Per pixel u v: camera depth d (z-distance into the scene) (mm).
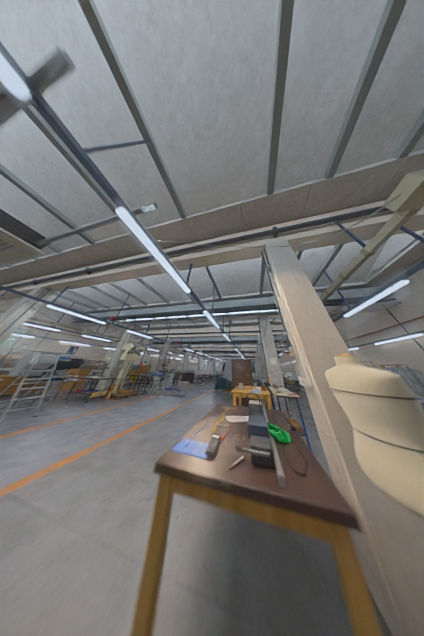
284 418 1177
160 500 522
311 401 1165
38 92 758
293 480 509
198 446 699
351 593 345
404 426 538
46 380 3446
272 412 1333
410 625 535
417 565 593
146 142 1737
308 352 1190
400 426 543
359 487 740
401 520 659
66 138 881
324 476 535
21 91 699
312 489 473
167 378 7098
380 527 662
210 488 493
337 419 910
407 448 516
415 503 452
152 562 446
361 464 619
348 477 771
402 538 634
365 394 628
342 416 912
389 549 627
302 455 655
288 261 1935
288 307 1504
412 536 631
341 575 367
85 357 7864
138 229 1387
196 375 8930
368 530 666
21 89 695
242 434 854
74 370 6033
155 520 496
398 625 550
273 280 2069
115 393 4673
